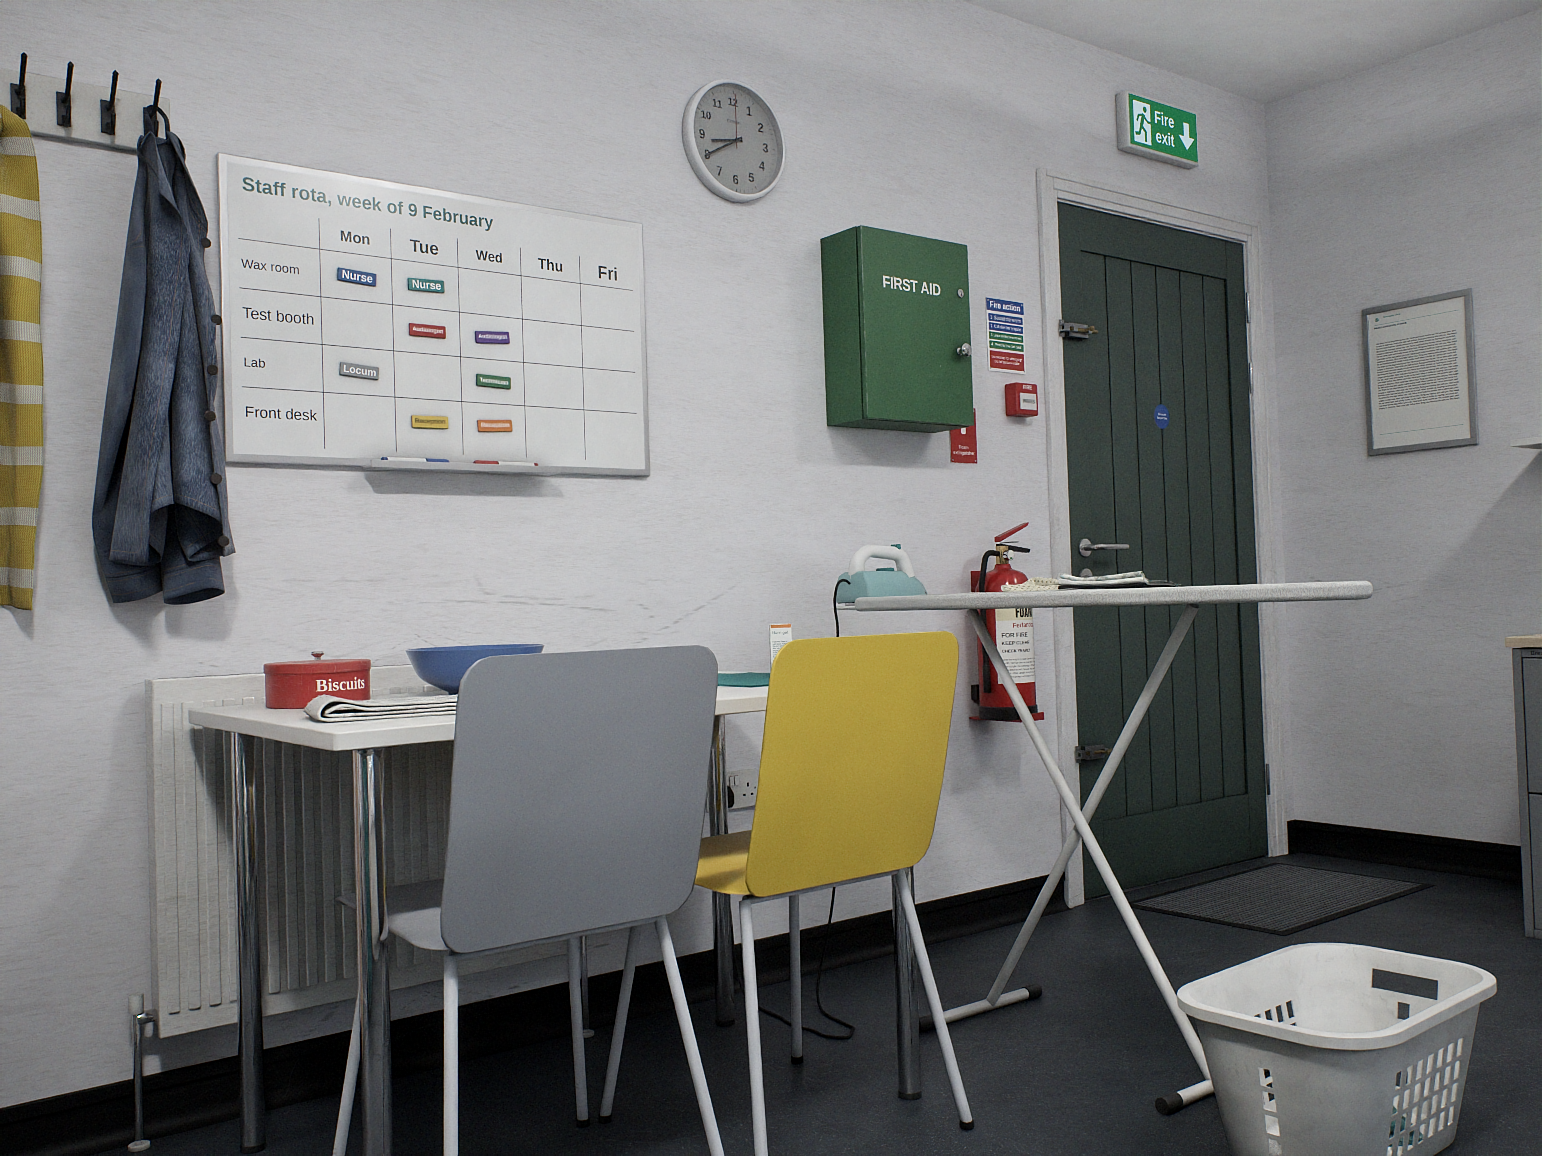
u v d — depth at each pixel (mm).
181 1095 2355
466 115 2760
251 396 2462
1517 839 3913
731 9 3183
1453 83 4033
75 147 2315
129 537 2204
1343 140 4309
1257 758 4356
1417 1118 2005
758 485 3176
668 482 3023
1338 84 4320
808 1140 2205
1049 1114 2280
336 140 2593
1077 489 3870
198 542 2301
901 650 2128
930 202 3557
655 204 3032
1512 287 3906
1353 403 4293
